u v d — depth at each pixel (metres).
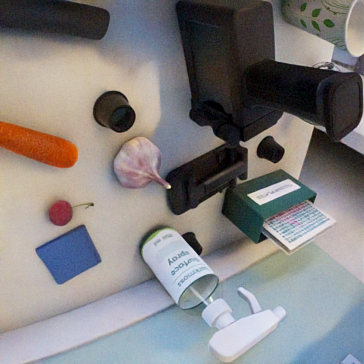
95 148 0.346
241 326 0.356
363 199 0.810
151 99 0.354
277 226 0.473
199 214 0.510
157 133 0.383
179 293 0.391
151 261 0.436
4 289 0.364
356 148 0.687
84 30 0.248
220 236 0.578
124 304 0.477
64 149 0.297
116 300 0.481
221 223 0.558
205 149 0.443
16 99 0.269
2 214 0.317
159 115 0.372
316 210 0.514
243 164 0.465
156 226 0.466
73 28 0.242
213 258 0.575
